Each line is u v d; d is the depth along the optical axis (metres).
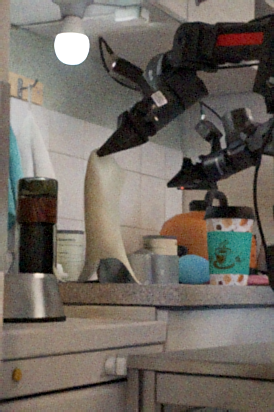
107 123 2.375
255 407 1.041
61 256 1.801
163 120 1.484
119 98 2.435
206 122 1.915
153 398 1.113
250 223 1.574
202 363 1.080
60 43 1.775
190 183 1.874
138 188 2.497
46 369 0.999
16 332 0.948
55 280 1.202
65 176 2.171
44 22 1.986
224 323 1.461
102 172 1.493
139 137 1.487
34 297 1.148
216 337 1.431
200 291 1.333
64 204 2.164
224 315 1.462
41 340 0.987
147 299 1.298
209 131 1.896
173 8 1.915
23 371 0.961
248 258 1.574
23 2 1.863
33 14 1.943
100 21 1.985
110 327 1.119
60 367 1.024
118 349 1.142
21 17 1.966
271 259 1.261
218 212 1.560
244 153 1.840
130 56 2.279
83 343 1.062
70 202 2.188
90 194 1.430
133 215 2.467
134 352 1.178
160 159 2.620
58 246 1.804
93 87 2.317
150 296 1.296
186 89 1.484
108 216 1.418
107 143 1.480
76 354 1.055
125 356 1.156
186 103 1.492
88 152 2.268
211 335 1.414
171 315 1.292
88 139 2.270
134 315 1.305
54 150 2.133
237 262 1.557
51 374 1.007
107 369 1.107
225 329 1.464
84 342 1.064
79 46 1.773
